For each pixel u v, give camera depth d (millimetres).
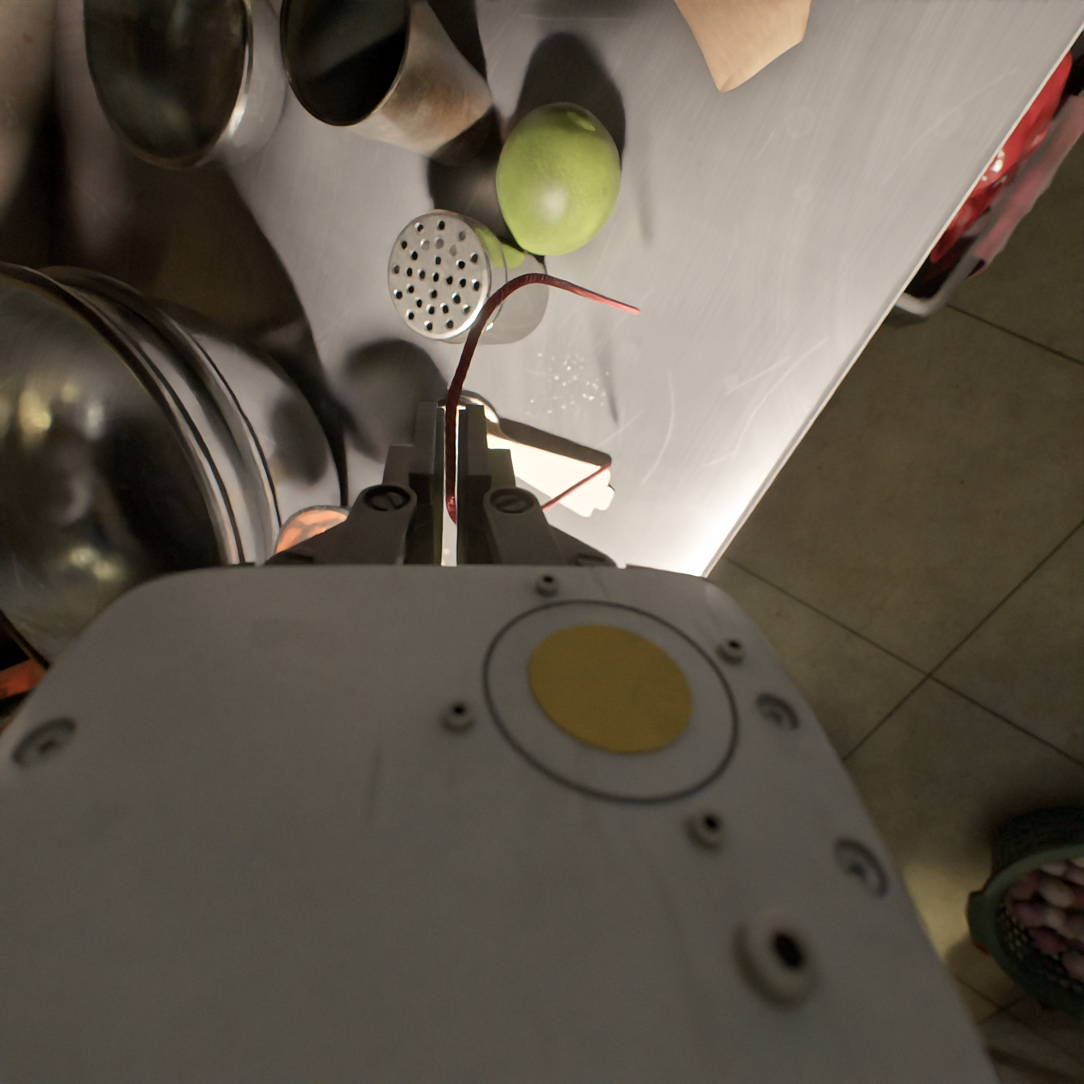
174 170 468
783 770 62
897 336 999
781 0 273
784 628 1215
